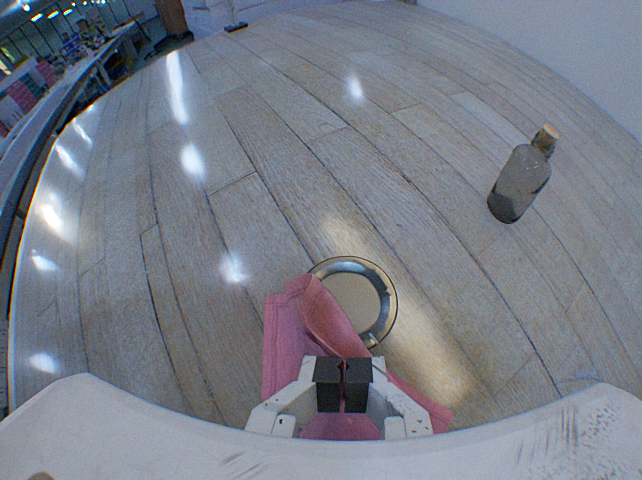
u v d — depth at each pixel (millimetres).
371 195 229
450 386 151
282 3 1097
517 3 366
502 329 164
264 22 558
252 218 227
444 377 155
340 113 288
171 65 475
